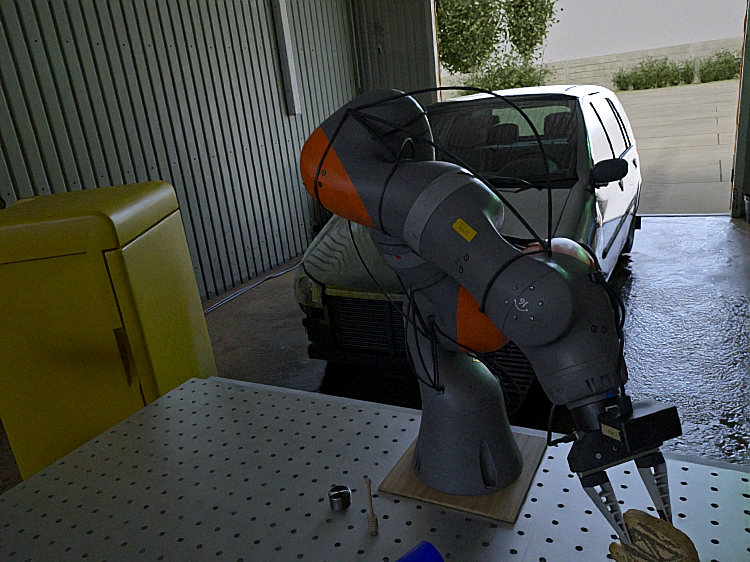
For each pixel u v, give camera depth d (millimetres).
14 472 2949
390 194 823
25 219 1939
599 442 681
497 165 5482
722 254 4956
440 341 1163
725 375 3082
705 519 1094
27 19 3827
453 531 1129
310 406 1653
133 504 1321
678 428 622
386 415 1561
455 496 1210
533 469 1267
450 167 816
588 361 676
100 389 2131
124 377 2108
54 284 2009
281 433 1533
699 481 1192
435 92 7042
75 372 2105
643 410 630
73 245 1960
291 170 6300
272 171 6023
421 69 7046
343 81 7122
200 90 5124
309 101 6531
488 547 1081
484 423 1200
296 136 6351
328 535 1156
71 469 1487
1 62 3699
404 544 1110
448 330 1127
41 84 3919
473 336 1116
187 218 5056
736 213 6015
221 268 5453
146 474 1427
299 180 6434
